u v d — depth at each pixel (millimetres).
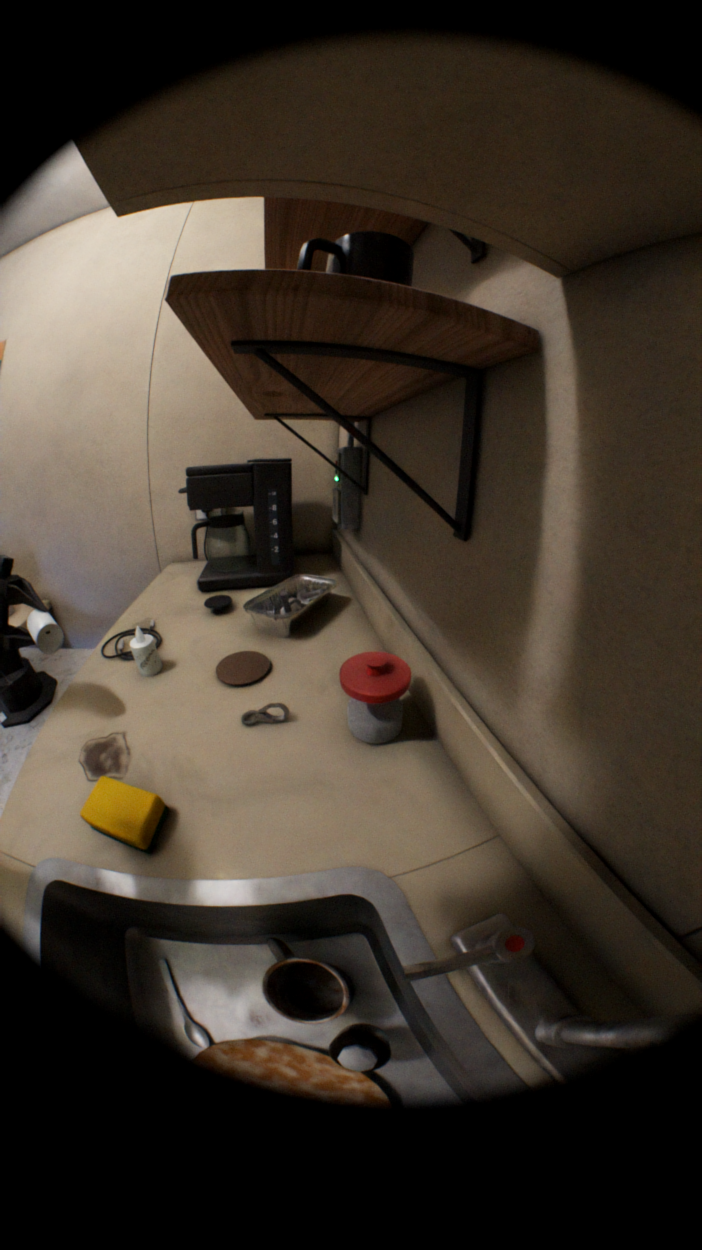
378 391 377
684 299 83
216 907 130
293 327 169
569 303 153
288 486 734
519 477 236
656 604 137
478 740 278
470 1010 66
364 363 258
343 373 292
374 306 145
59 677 436
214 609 648
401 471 271
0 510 518
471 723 293
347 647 565
